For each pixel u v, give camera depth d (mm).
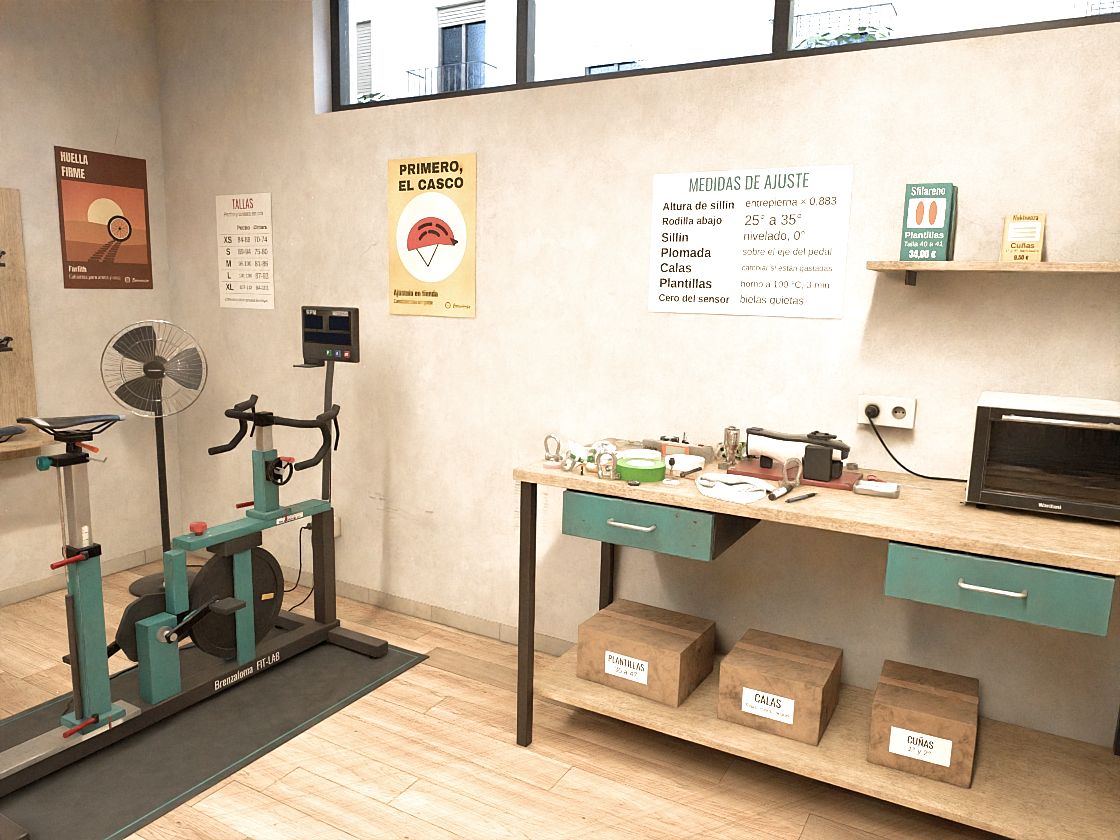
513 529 3104
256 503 2811
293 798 2186
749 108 2457
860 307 2376
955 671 2379
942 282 2260
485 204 2971
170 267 3906
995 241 2183
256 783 2247
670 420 2722
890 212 2302
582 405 2882
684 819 2137
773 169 2442
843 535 2489
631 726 2589
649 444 2548
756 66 2430
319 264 3419
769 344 2523
